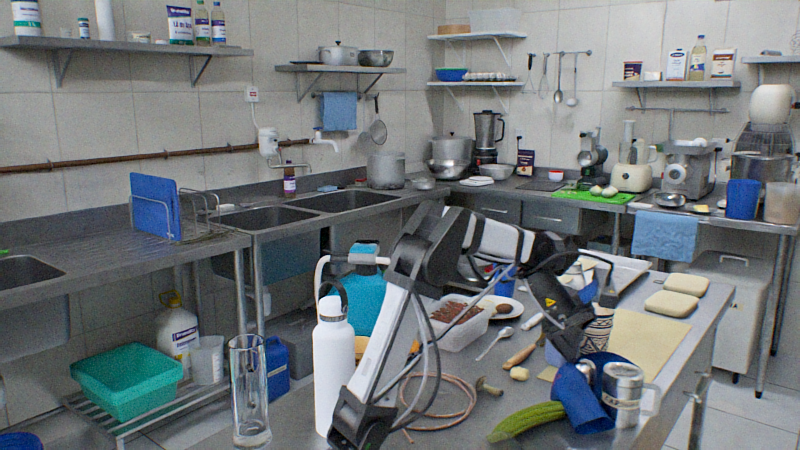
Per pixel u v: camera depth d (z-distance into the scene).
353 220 2.966
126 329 2.668
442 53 4.311
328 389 0.994
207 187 2.897
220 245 2.292
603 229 3.817
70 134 2.357
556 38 3.784
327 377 0.989
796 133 3.069
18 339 1.833
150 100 2.600
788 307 3.235
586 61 3.690
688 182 3.121
